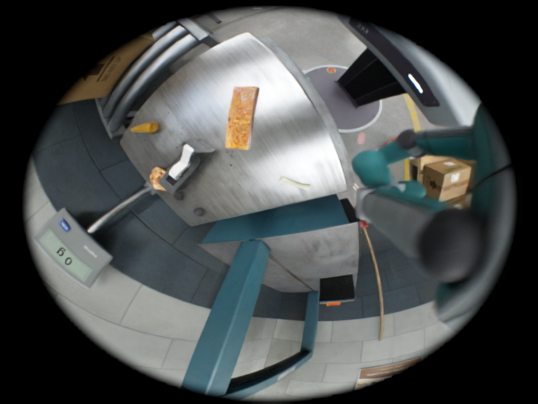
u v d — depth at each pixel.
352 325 0.509
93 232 0.177
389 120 0.614
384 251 0.944
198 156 0.207
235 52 0.095
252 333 0.516
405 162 0.790
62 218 0.089
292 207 0.516
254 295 0.285
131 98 0.155
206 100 0.174
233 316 0.201
